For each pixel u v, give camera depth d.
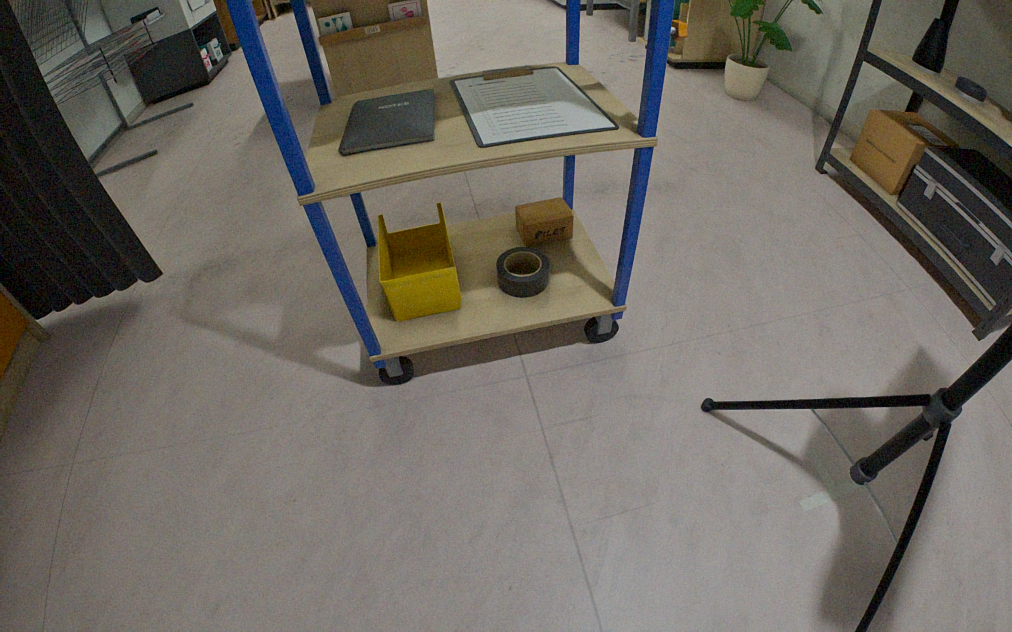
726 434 0.914
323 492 0.892
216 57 2.954
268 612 0.741
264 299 1.260
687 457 0.891
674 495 0.845
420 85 0.839
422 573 0.786
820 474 0.834
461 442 0.949
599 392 1.002
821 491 0.812
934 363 0.969
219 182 1.754
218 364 1.120
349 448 0.953
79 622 0.695
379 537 0.831
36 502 0.870
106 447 0.973
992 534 0.678
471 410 0.995
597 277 1.016
